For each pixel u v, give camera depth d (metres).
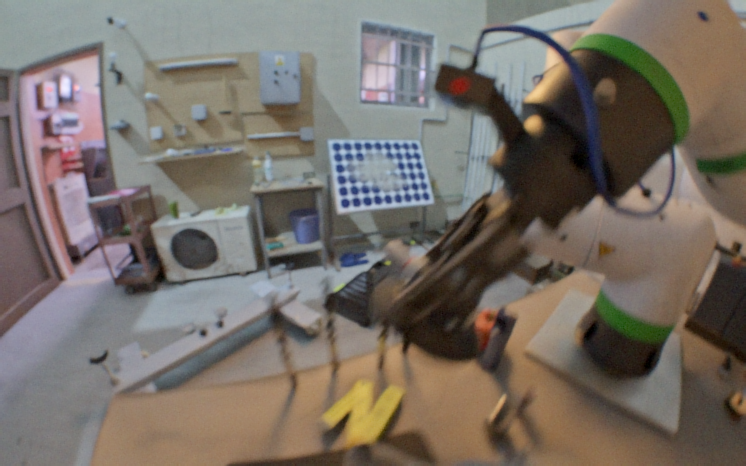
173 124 1.628
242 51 1.660
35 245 1.205
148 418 0.203
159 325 1.318
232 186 2.007
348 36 1.925
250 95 1.801
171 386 0.943
